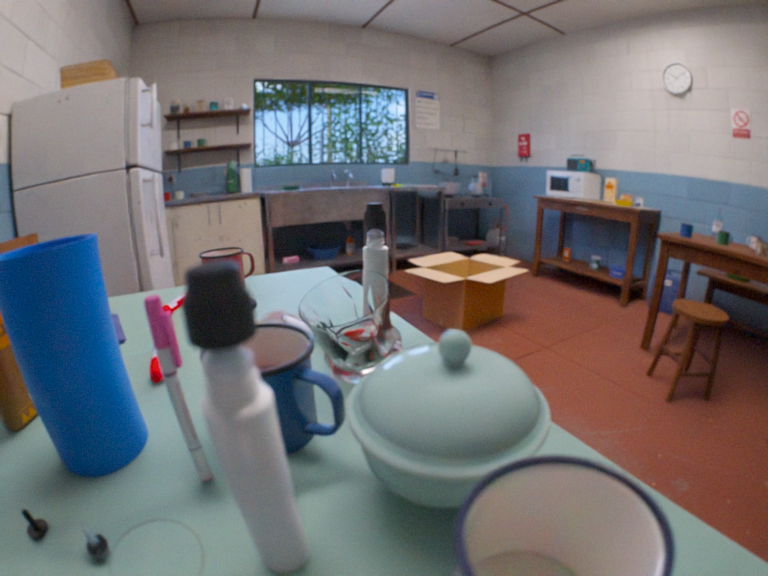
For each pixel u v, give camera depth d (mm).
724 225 1978
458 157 4259
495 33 3249
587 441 1174
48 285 154
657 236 1660
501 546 154
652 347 1866
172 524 167
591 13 2334
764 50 1176
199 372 356
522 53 3550
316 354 407
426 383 183
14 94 749
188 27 2505
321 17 2939
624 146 2733
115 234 1102
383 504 202
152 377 316
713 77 1707
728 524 602
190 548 153
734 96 1595
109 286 1135
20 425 204
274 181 3388
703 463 894
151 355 358
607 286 3179
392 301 2848
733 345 1730
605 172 3002
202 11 2386
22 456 178
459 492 160
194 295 104
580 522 132
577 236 3480
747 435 936
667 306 2376
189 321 105
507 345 2044
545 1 2326
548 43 3169
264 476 126
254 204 2826
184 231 2614
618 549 108
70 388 170
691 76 1879
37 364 154
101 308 199
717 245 1379
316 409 276
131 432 217
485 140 4372
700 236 1723
